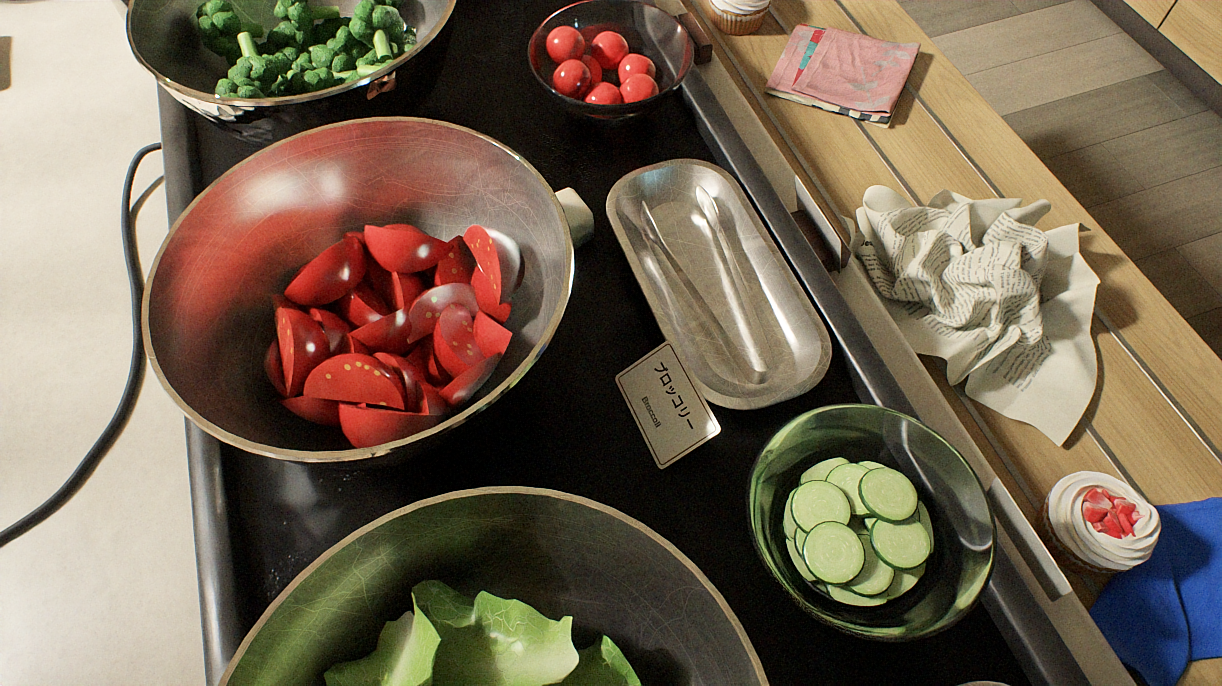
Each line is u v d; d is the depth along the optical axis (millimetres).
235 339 472
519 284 477
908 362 560
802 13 850
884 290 629
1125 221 1662
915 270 608
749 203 555
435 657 361
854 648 416
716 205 573
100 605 476
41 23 774
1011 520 467
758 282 537
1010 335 599
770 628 422
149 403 549
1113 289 653
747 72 800
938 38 1985
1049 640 403
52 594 480
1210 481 563
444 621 369
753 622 423
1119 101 1856
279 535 451
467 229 492
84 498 512
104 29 768
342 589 358
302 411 438
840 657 414
